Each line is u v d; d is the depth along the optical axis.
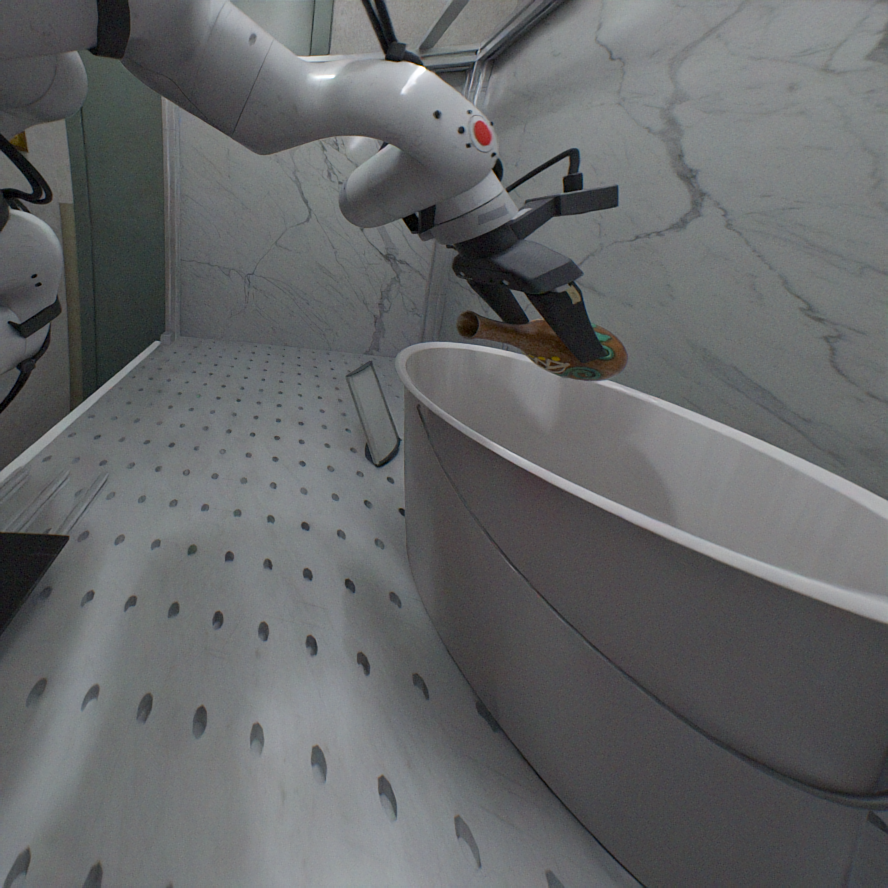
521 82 0.683
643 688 0.240
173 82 0.230
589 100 0.536
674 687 0.242
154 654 0.329
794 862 0.254
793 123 0.362
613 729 0.263
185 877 0.255
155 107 1.068
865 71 0.340
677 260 0.413
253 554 0.402
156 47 0.185
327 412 0.680
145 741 0.292
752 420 0.367
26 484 0.496
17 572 0.370
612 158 0.490
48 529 0.434
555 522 0.249
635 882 0.281
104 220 1.156
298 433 0.610
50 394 1.218
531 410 0.436
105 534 0.423
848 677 0.223
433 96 0.215
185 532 0.424
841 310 0.330
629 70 0.492
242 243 0.981
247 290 1.006
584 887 0.274
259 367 0.866
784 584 0.203
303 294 0.983
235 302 1.019
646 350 0.434
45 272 0.334
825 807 0.245
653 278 0.431
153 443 0.570
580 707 0.271
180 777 0.280
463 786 0.290
